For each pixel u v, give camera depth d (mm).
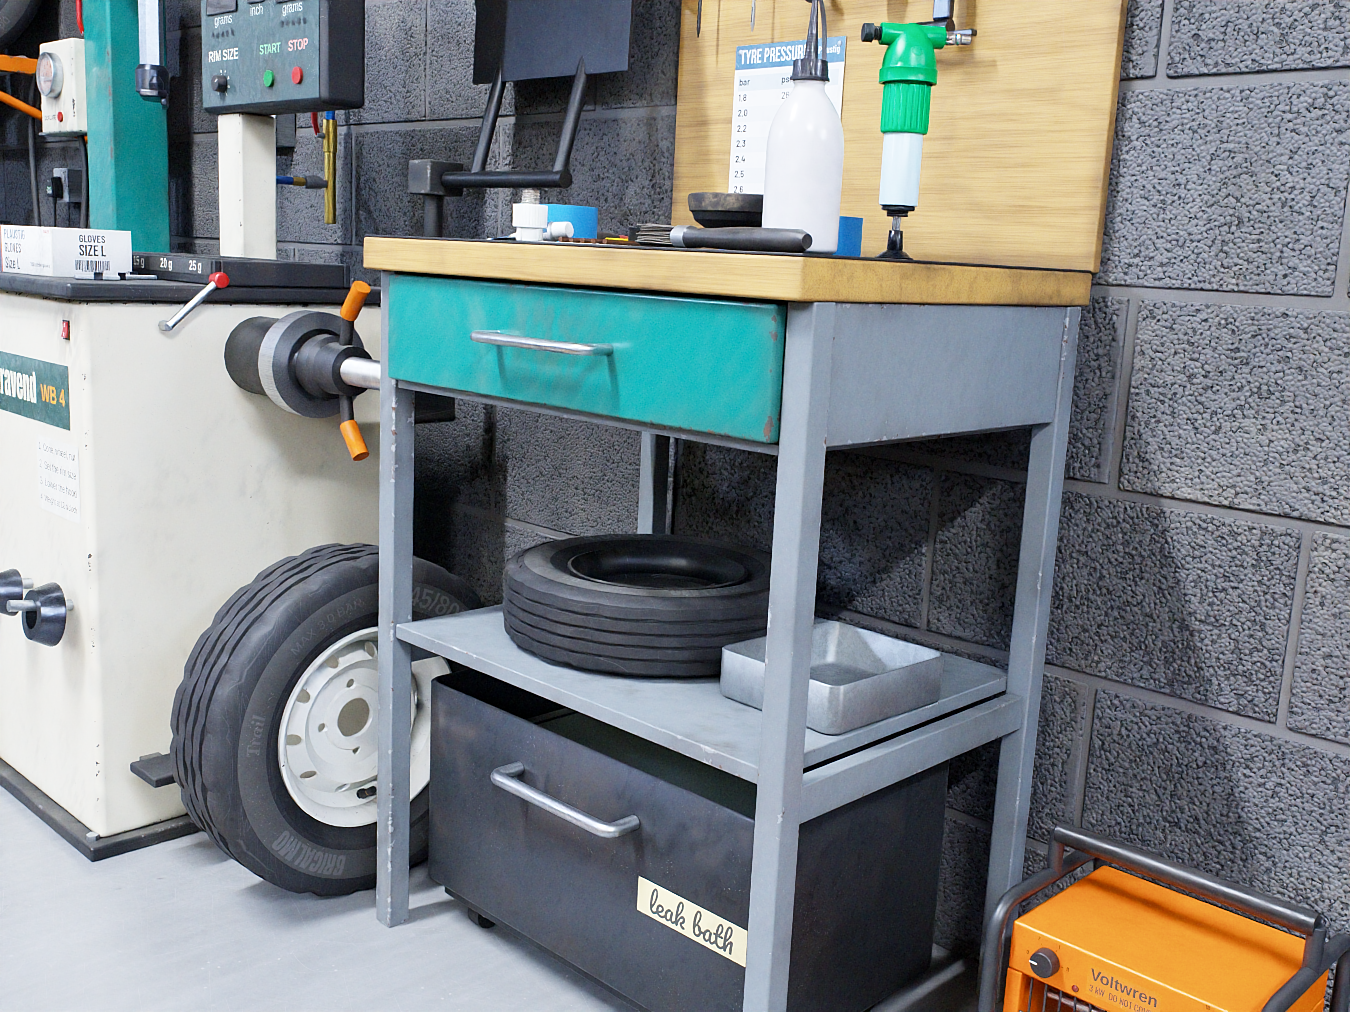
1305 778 1409
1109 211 1500
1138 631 1524
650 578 1731
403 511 1647
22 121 3672
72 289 1729
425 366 1537
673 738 1333
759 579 1589
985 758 1687
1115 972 1189
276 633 1658
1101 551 1546
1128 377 1507
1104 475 1534
